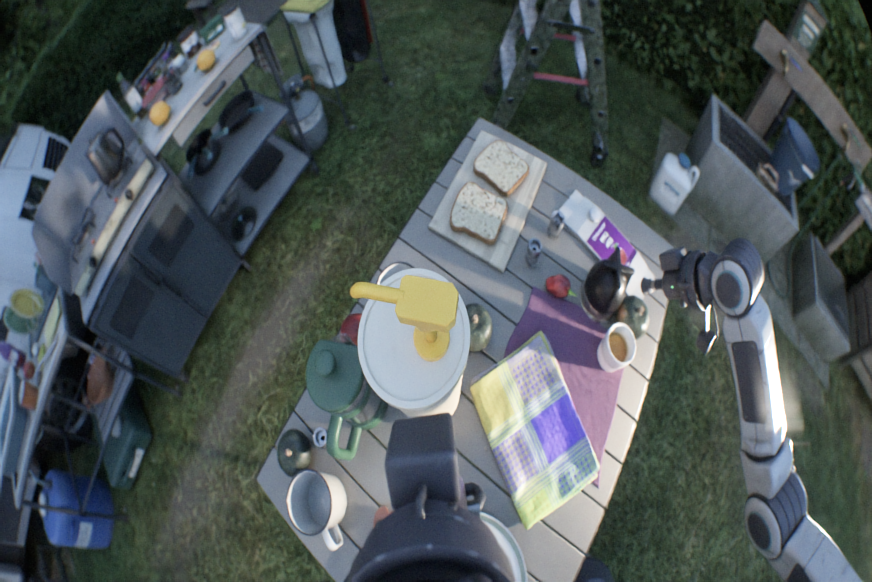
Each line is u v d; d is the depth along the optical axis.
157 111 0.833
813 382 0.984
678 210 1.433
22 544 0.713
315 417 0.590
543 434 0.523
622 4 1.497
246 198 1.605
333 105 1.945
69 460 0.960
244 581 1.084
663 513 0.999
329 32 1.437
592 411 0.538
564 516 0.488
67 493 0.885
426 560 0.095
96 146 0.732
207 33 1.036
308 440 0.557
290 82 1.584
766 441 0.256
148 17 2.574
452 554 0.090
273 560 1.117
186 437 1.322
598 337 0.579
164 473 1.264
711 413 1.093
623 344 0.536
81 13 1.646
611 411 0.532
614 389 0.544
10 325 0.562
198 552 1.132
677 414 1.122
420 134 1.742
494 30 2.057
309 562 1.110
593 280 0.550
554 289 0.596
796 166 0.807
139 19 2.495
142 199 0.919
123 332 0.966
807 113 0.841
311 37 1.440
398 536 0.096
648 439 1.115
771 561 0.232
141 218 0.918
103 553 1.108
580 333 0.586
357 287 0.293
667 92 1.676
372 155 1.728
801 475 0.860
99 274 0.840
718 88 1.336
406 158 1.691
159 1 2.612
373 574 0.096
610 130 1.629
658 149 1.577
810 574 0.148
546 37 1.105
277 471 0.562
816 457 0.843
